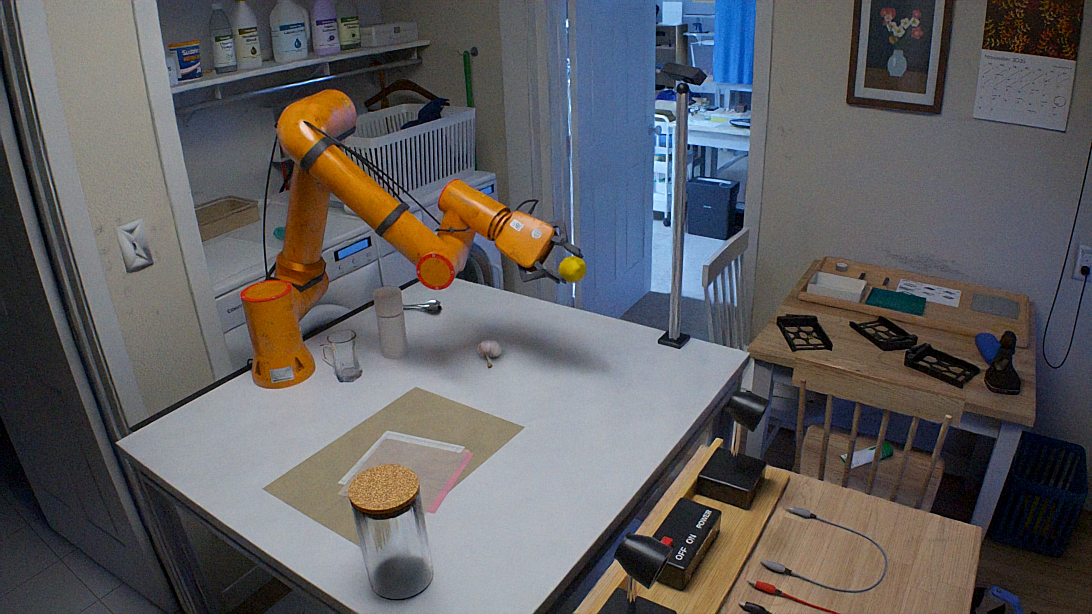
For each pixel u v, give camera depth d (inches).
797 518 43.65
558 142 116.81
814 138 92.77
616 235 139.10
